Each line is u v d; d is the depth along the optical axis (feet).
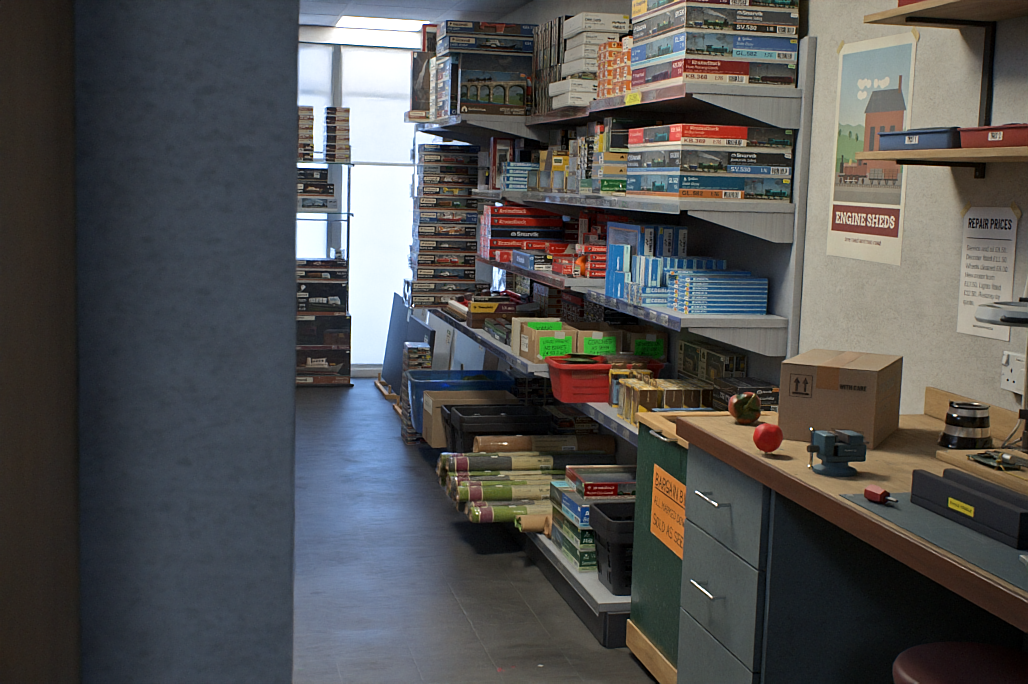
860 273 11.733
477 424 18.474
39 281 1.522
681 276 13.256
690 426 9.790
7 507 1.289
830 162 12.308
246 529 2.058
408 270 30.312
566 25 16.468
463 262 22.217
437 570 15.327
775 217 12.790
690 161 12.580
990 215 9.762
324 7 25.736
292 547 2.082
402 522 17.420
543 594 14.555
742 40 12.593
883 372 9.152
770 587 8.728
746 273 13.506
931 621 9.042
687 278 13.082
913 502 7.446
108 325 1.971
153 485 2.017
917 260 10.784
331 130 28.088
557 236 19.225
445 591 14.553
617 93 14.535
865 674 8.978
